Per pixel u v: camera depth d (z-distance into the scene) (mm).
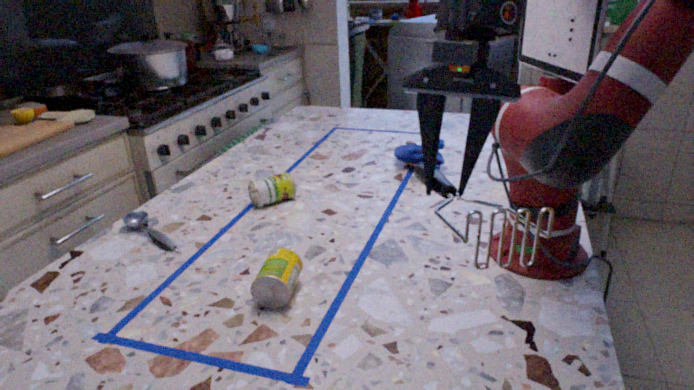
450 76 585
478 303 939
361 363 805
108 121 1506
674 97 2439
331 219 1269
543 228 994
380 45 4815
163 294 993
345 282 1013
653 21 679
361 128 1975
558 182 767
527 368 785
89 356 837
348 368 796
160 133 1645
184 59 1970
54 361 829
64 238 1332
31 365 822
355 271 1049
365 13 4726
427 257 1091
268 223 1258
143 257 1124
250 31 2907
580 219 1232
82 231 1442
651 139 2548
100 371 805
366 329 880
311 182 1491
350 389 756
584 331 860
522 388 749
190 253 1135
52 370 810
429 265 1062
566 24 852
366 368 795
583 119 721
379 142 1812
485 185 1436
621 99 700
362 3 4679
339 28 2791
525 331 864
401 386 759
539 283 992
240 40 2600
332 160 1656
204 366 809
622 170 2652
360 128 1976
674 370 1724
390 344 844
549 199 972
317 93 2953
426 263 1070
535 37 956
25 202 1257
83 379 790
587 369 780
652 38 679
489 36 573
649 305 2050
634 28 574
